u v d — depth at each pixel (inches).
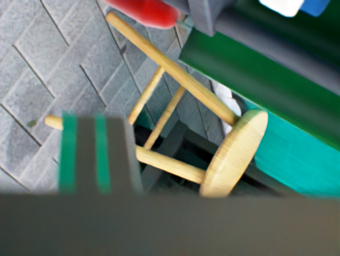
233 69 49.10
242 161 84.94
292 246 4.15
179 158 99.51
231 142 77.30
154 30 94.55
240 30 45.69
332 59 47.40
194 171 79.50
